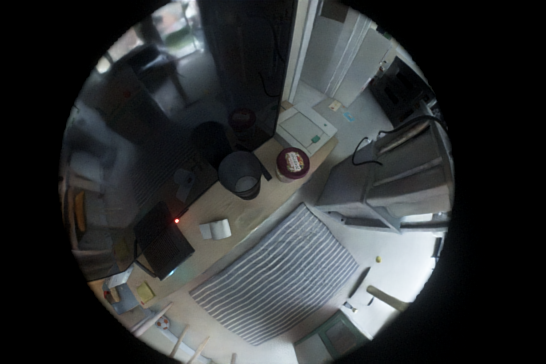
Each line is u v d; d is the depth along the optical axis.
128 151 0.101
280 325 0.555
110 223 0.125
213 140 0.221
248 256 0.752
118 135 0.078
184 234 0.389
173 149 0.162
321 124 0.454
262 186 0.439
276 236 0.791
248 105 0.209
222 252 0.372
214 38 0.073
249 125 0.267
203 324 0.551
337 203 0.577
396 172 0.289
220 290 0.671
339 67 0.828
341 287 0.630
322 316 0.558
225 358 0.371
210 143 0.221
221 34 0.072
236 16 0.057
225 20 0.058
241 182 0.441
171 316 0.545
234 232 0.393
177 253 0.330
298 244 0.771
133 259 0.271
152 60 0.054
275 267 0.726
